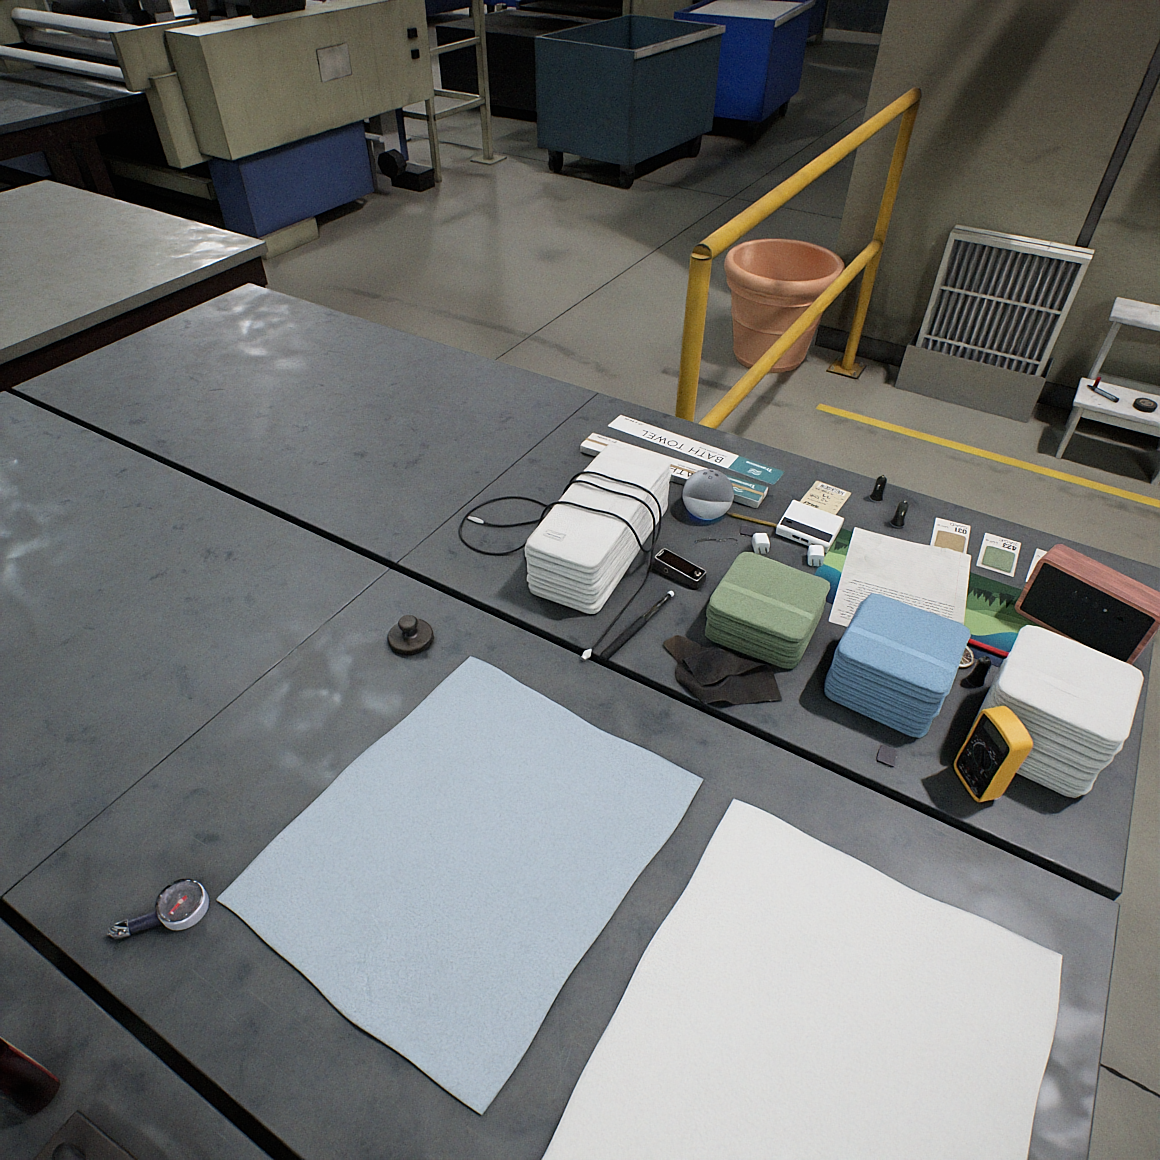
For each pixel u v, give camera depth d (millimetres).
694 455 1766
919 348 3336
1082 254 2943
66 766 1170
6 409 1885
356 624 1383
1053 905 1028
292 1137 840
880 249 3229
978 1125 849
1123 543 2732
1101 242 2970
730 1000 938
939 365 3334
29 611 1400
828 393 3451
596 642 1347
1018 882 1051
